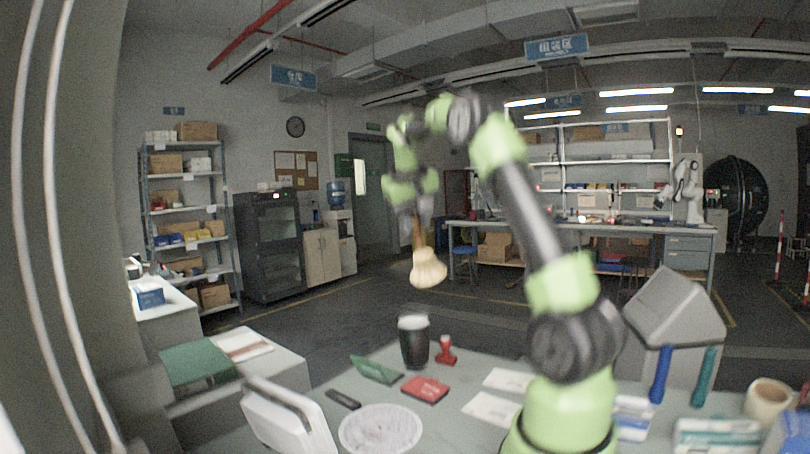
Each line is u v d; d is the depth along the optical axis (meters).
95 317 0.374
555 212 3.950
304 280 3.902
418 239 0.674
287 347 2.527
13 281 0.119
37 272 0.195
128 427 0.394
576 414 0.253
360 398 0.643
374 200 5.882
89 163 0.362
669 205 3.258
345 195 5.120
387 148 6.004
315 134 4.576
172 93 2.879
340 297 3.805
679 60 4.108
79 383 0.267
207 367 0.804
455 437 0.516
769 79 3.114
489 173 0.342
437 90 4.922
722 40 2.175
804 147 3.854
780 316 1.995
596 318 0.261
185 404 0.673
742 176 4.054
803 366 1.260
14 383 0.079
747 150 4.927
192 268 2.946
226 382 0.802
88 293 0.366
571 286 0.271
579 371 0.245
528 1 2.089
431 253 0.689
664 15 1.804
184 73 2.952
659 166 3.264
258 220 3.374
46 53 0.212
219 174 3.132
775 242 4.715
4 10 0.060
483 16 2.314
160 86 2.751
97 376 0.364
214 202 3.378
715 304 2.590
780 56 1.886
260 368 0.895
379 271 4.968
